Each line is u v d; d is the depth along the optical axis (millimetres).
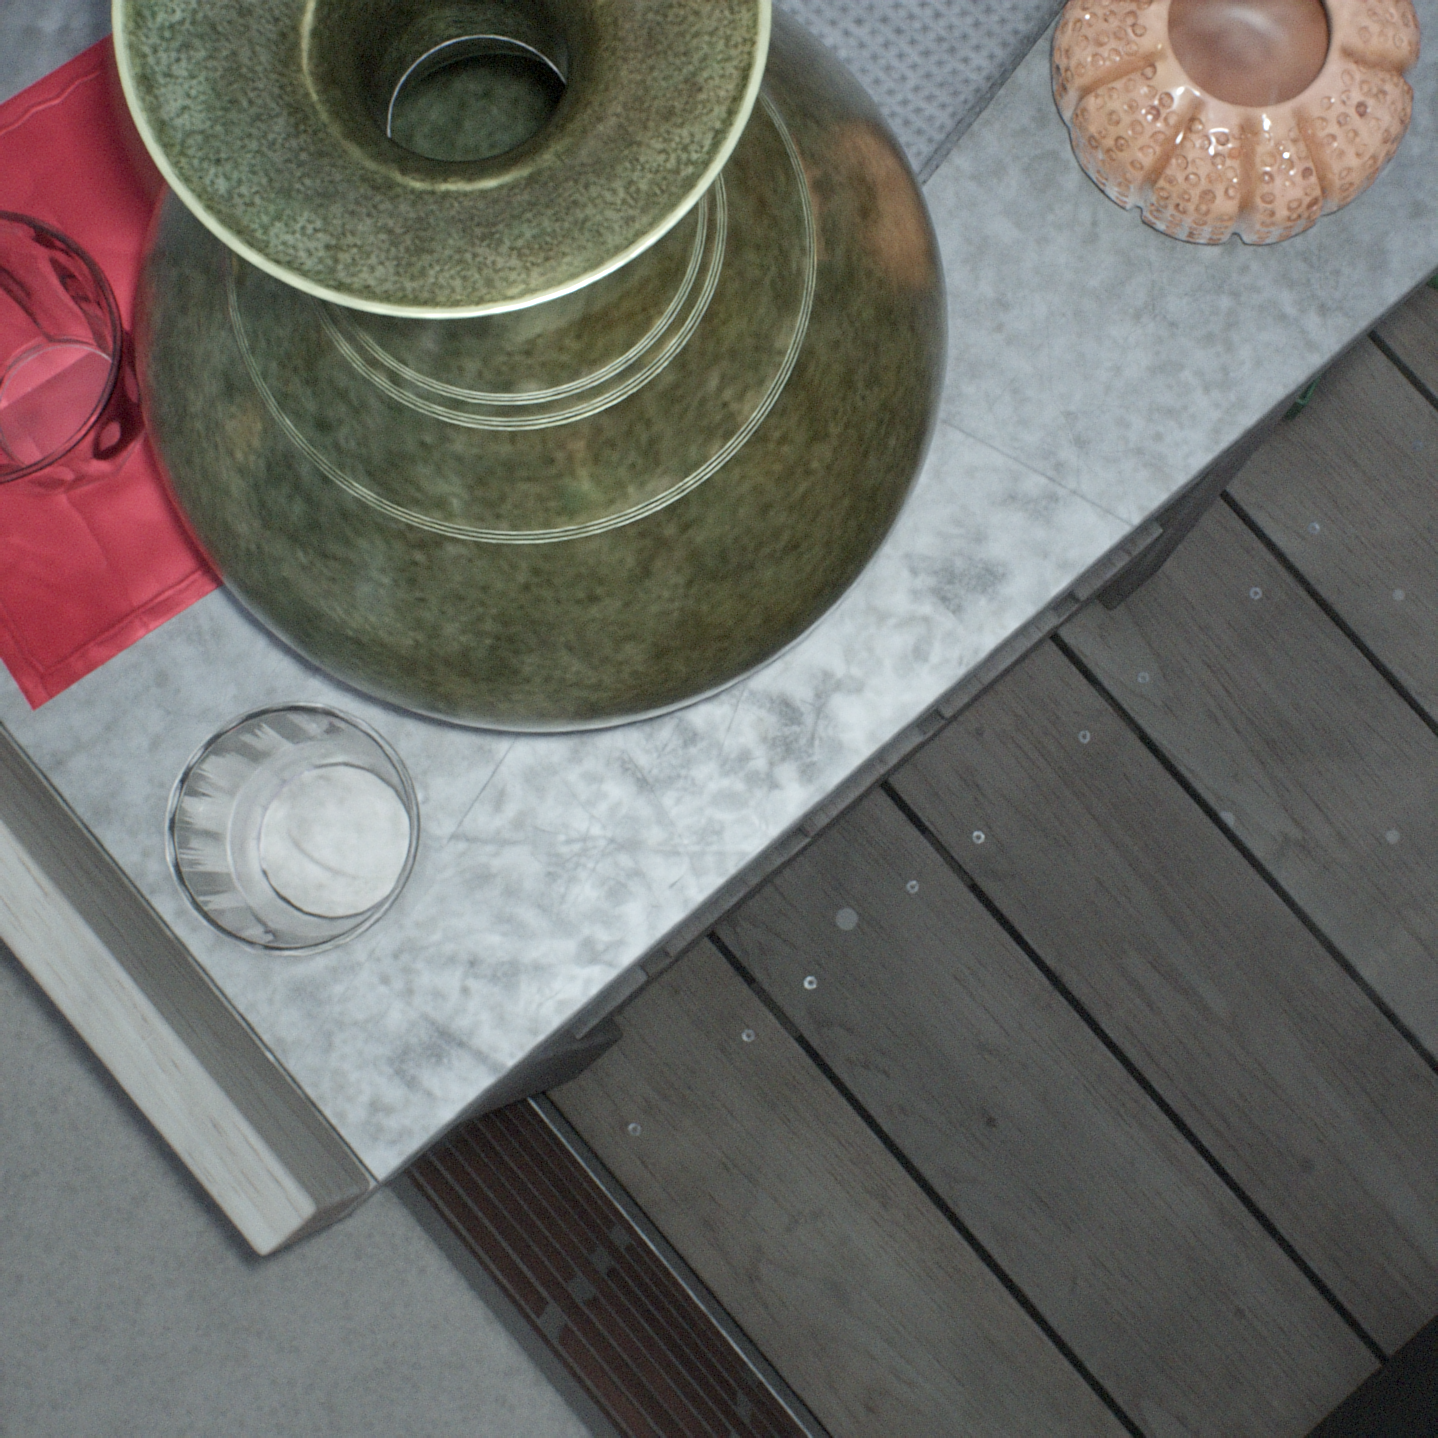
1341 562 1714
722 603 676
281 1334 883
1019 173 842
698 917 1380
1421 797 1691
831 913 1679
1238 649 1705
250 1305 884
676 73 488
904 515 825
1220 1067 1664
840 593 711
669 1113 1659
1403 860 1684
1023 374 832
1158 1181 1653
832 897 1680
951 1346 1638
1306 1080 1663
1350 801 1690
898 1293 1643
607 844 809
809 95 680
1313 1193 1652
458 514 635
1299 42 836
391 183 489
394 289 478
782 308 643
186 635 818
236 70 487
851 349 668
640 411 622
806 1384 1634
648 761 812
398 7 525
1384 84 779
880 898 1680
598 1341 1185
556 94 798
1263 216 785
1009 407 830
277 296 629
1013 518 825
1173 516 1371
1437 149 843
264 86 489
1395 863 1684
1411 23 787
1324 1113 1660
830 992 1671
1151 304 835
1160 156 781
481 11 543
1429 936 1677
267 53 491
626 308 601
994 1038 1667
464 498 631
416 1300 884
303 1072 798
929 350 706
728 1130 1658
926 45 837
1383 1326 1640
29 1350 882
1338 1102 1661
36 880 717
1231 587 1711
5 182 839
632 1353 1240
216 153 481
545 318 590
